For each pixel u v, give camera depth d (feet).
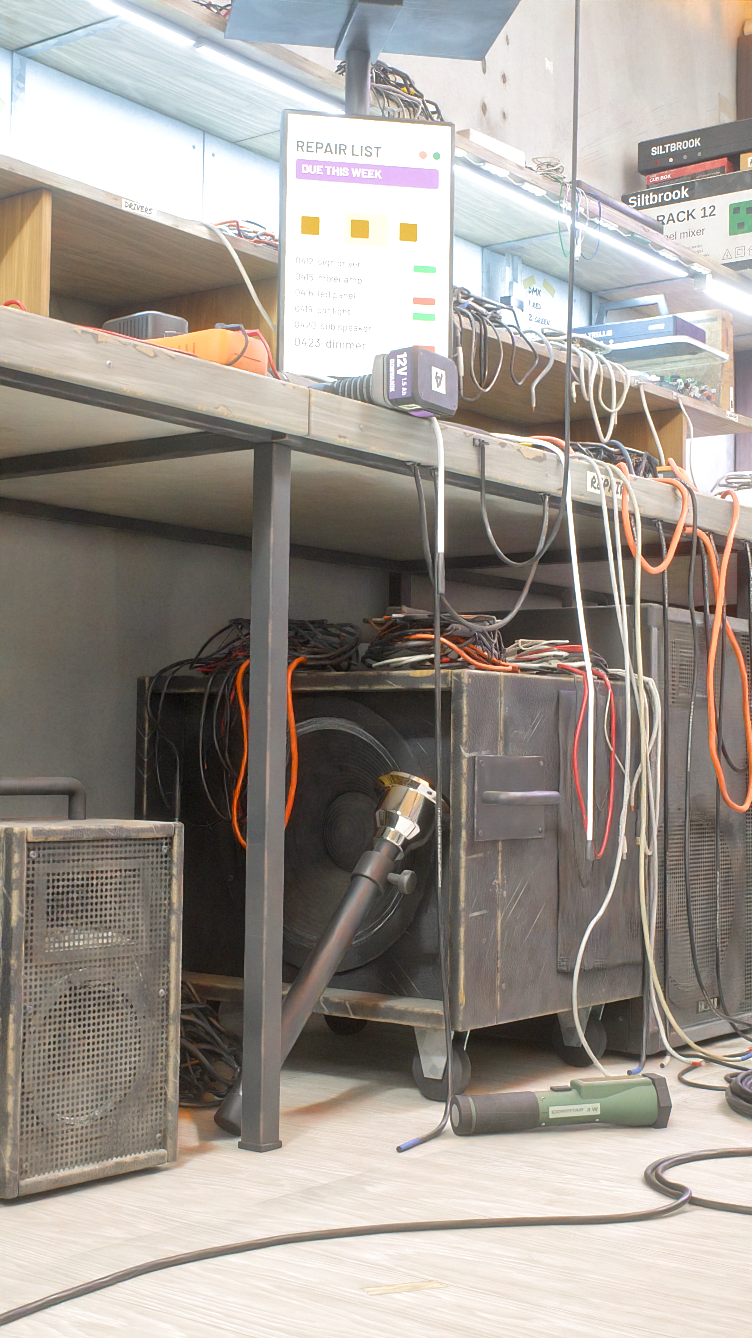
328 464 7.142
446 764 7.209
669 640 8.279
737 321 13.437
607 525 7.681
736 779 9.008
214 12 8.708
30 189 7.045
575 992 7.387
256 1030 6.150
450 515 8.597
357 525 9.023
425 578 11.050
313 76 8.710
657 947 8.134
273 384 6.055
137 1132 5.734
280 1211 5.330
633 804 7.676
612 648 8.211
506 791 7.064
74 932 5.548
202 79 8.769
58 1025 5.492
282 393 6.092
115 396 5.641
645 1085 6.597
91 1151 5.645
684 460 11.196
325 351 7.777
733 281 12.318
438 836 6.773
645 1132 6.537
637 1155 6.155
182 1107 6.779
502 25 7.996
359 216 7.831
